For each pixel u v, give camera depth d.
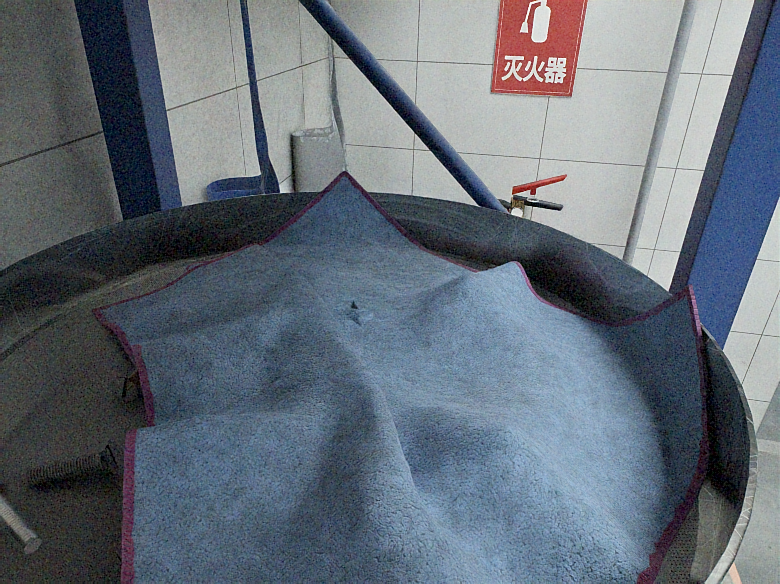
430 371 0.313
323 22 0.473
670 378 0.303
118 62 0.514
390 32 1.233
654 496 0.242
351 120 1.343
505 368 0.307
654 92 1.180
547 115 1.246
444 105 1.282
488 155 1.314
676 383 0.296
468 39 1.207
